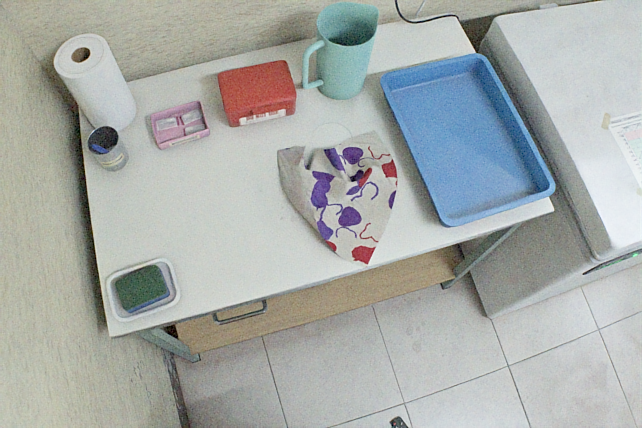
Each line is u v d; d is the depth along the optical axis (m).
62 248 0.970
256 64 1.241
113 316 1.006
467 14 1.389
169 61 1.228
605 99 1.170
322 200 1.110
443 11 1.350
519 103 1.250
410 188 1.129
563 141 1.123
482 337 1.801
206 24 1.151
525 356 1.777
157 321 1.006
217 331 1.620
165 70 1.254
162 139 1.155
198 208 1.098
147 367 1.364
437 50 1.275
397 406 1.707
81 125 1.168
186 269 1.048
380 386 1.731
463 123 1.191
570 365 1.766
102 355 1.031
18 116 0.891
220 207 1.100
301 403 1.704
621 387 1.739
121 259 1.051
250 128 1.174
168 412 1.439
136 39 1.122
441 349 1.783
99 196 1.102
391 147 1.166
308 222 1.093
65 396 0.787
